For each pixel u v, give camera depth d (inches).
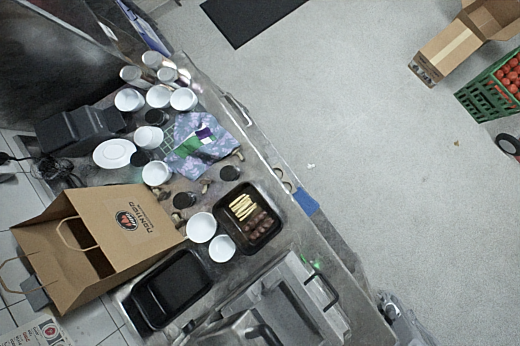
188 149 37.38
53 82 34.25
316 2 83.72
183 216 37.22
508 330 68.21
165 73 36.45
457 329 67.77
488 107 69.70
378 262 70.02
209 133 38.23
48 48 30.44
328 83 78.82
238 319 22.85
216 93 43.33
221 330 23.47
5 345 22.46
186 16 81.02
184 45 79.23
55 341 25.38
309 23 82.25
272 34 81.05
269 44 80.39
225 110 40.31
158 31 74.74
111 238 27.04
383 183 73.95
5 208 29.29
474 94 71.01
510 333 68.10
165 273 35.41
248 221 36.74
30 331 24.37
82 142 35.08
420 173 74.89
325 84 78.72
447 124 77.92
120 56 38.29
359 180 73.83
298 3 83.19
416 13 84.43
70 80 35.58
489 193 74.62
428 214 72.86
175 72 36.86
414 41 82.55
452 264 70.67
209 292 35.56
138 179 37.91
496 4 81.60
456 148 76.68
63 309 24.63
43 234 27.64
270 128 75.57
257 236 36.18
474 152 76.67
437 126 77.69
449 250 71.31
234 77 77.98
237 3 82.20
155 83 40.01
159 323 33.08
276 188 38.45
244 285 32.43
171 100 38.62
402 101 78.70
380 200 73.04
